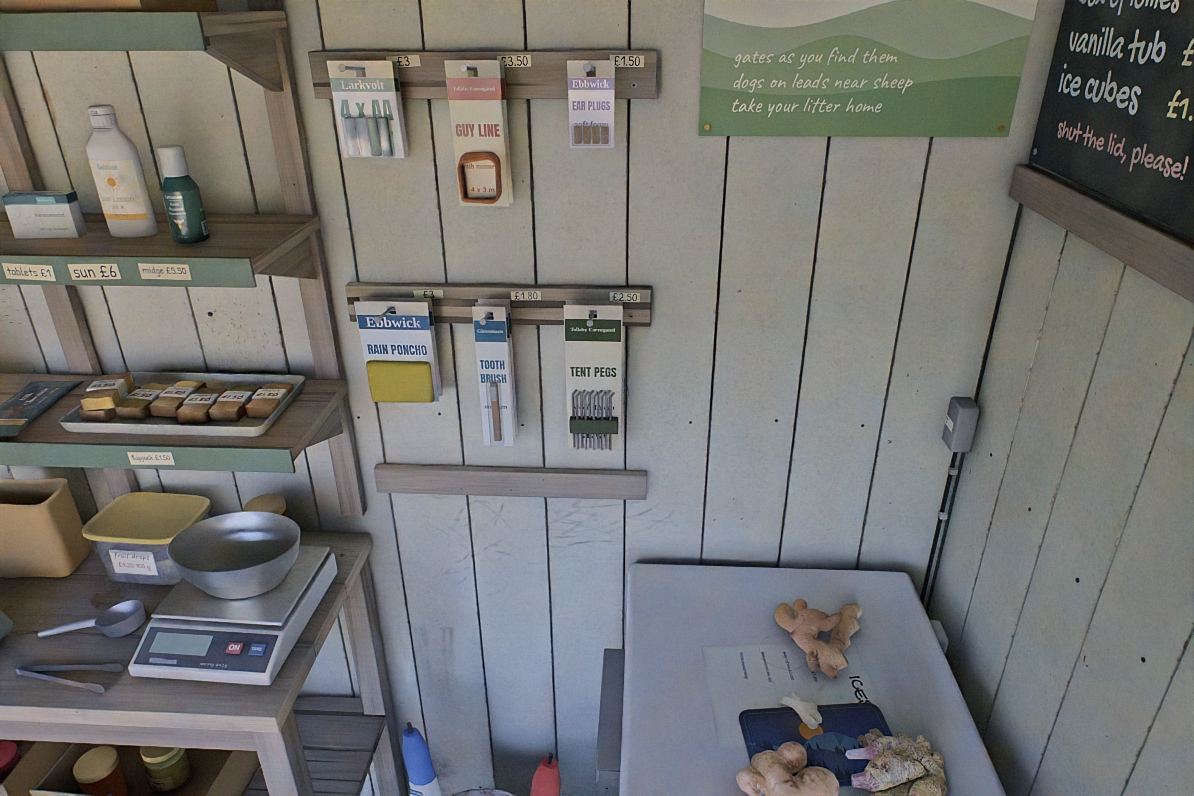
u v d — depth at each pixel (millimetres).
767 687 1169
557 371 1295
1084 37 910
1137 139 808
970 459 1292
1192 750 761
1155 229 801
